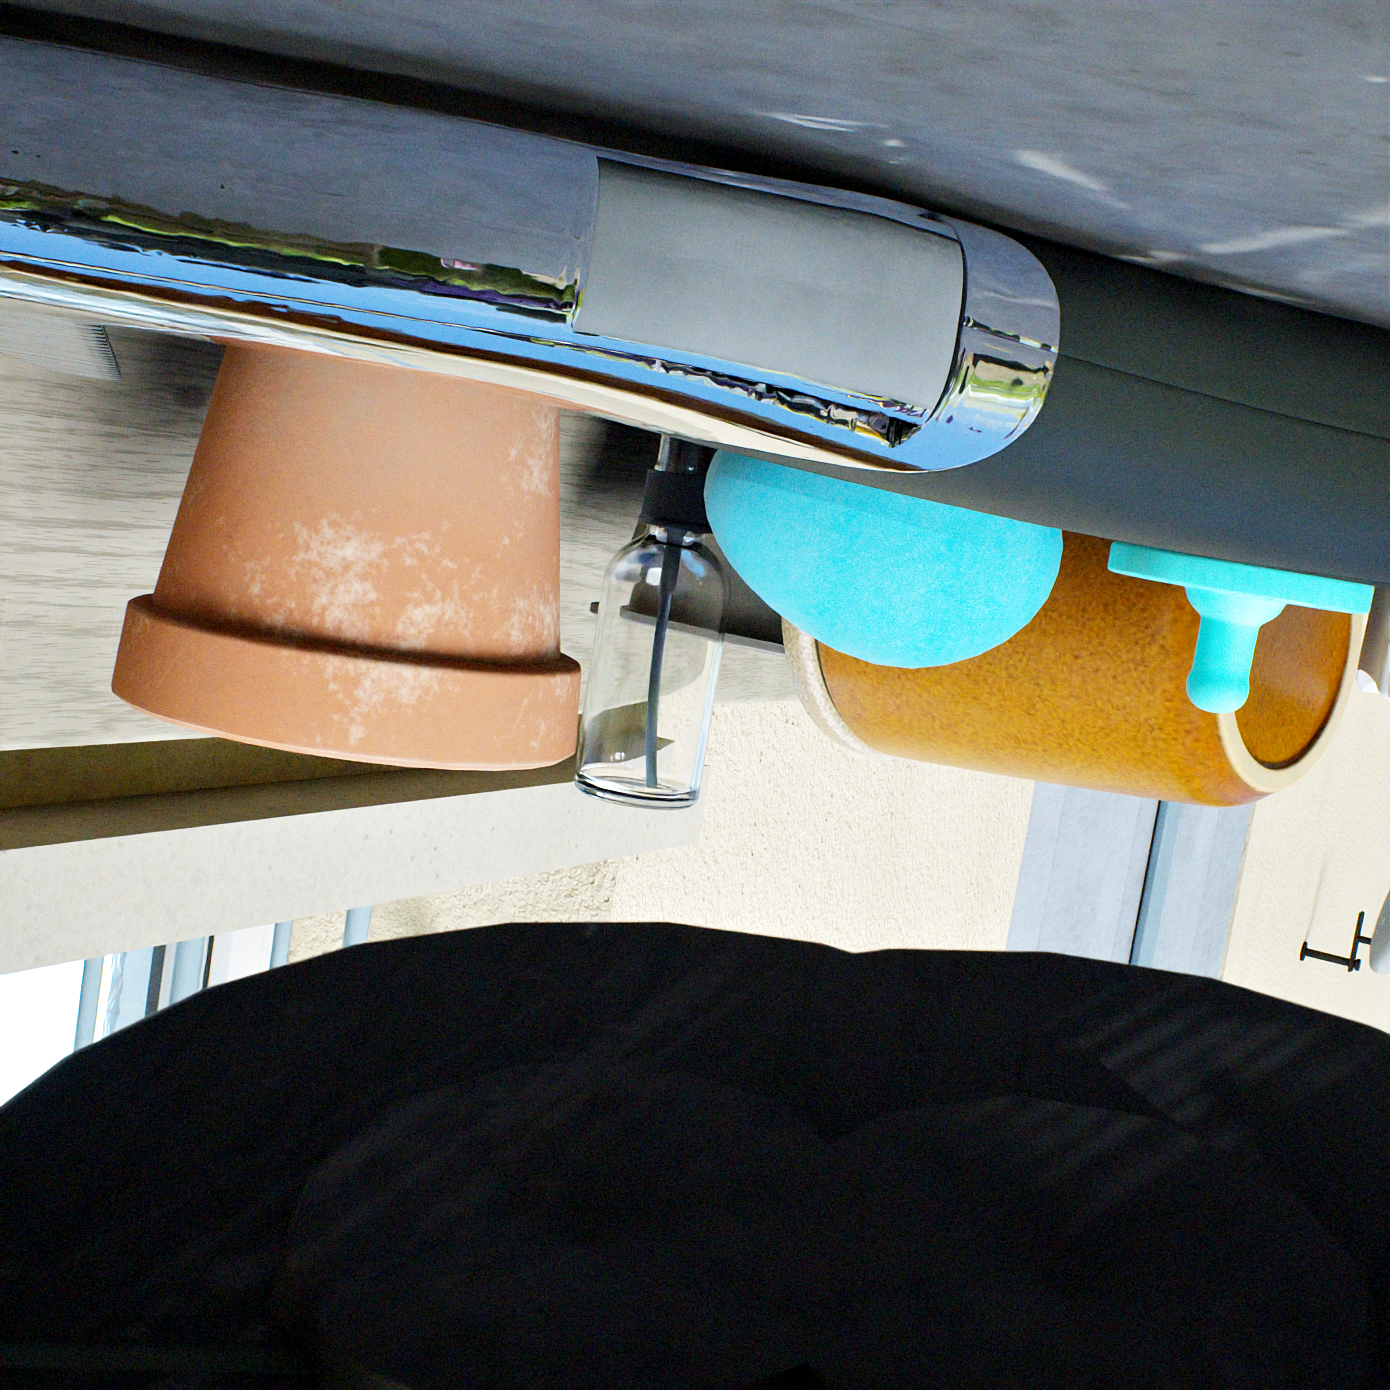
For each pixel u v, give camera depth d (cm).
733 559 44.3
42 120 13.5
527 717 47.1
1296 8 9.4
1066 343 16.6
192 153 13.7
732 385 15.3
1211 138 12.8
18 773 66.9
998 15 10.5
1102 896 189.7
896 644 43.2
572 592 78.9
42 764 67.8
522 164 14.1
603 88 14.5
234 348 47.3
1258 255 17.4
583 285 14.2
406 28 13.5
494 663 46.8
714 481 44.1
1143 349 17.2
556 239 14.1
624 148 17.2
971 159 15.0
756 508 43.1
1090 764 52.3
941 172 15.8
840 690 56.4
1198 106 11.9
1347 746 288.9
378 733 44.9
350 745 44.8
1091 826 181.6
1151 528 18.9
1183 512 18.6
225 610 45.7
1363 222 14.9
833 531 42.1
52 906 63.1
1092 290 16.9
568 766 94.0
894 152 15.2
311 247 13.9
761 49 12.3
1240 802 52.0
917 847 142.9
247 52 15.5
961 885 152.8
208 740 74.9
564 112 15.9
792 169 16.9
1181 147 13.2
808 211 14.8
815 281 14.8
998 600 42.6
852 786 130.2
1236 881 241.2
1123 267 17.7
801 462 17.9
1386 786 328.2
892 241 15.2
